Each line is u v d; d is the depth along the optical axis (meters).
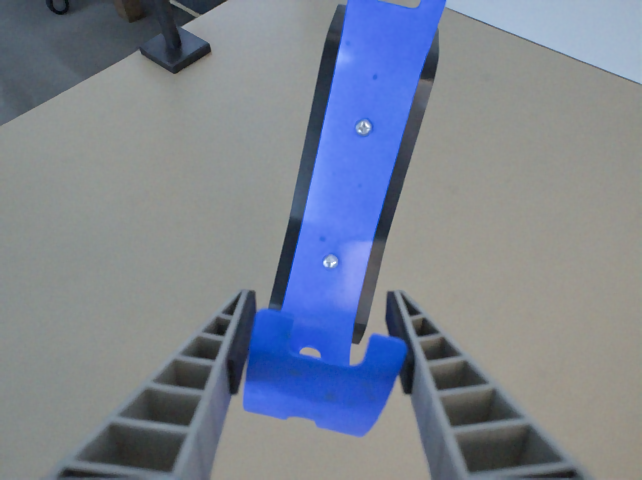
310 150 0.190
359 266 0.201
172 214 0.382
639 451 0.285
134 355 0.312
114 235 0.368
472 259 0.363
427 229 0.379
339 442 0.283
